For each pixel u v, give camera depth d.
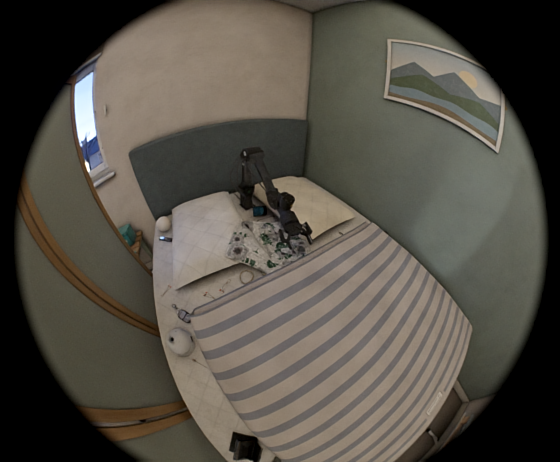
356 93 0.617
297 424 0.200
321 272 0.571
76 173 0.190
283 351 0.371
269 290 0.514
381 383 0.264
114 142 0.443
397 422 0.127
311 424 0.197
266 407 0.243
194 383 0.314
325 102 0.847
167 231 0.826
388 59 0.276
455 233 0.474
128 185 0.688
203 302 0.547
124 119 0.397
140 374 0.227
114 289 0.391
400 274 0.558
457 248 0.475
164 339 0.406
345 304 0.478
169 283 0.586
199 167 0.890
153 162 0.675
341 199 1.187
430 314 0.402
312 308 0.470
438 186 0.498
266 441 0.152
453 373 0.166
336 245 0.669
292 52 0.566
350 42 0.333
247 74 0.623
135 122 0.466
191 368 0.353
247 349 0.369
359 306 0.469
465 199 0.371
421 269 0.571
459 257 0.468
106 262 0.390
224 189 1.111
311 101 0.939
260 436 0.166
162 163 0.718
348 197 1.116
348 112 0.755
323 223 0.783
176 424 0.145
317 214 0.797
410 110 0.422
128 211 0.786
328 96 0.793
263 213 0.916
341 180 1.106
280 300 0.489
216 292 0.585
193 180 0.924
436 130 0.363
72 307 0.111
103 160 0.503
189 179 0.902
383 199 0.856
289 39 0.454
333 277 0.556
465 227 0.407
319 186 1.283
